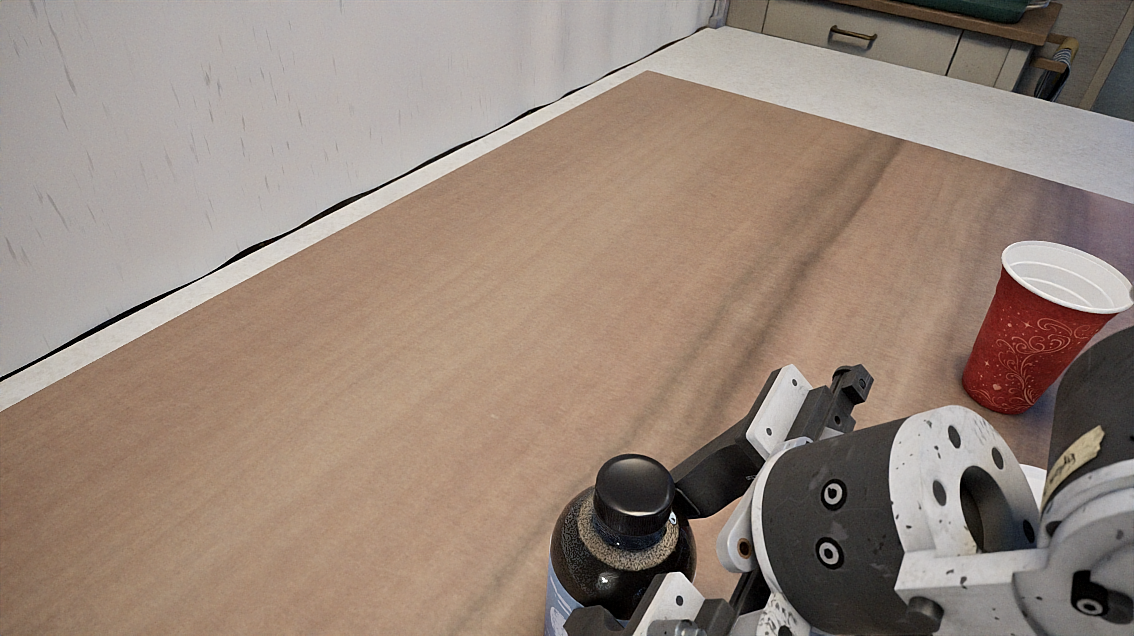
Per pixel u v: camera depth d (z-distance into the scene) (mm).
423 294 566
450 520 397
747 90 993
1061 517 126
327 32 590
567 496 415
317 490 409
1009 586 132
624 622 258
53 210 459
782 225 686
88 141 461
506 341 525
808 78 1051
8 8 394
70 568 360
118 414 447
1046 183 798
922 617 145
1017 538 171
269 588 358
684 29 1176
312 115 612
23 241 450
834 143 855
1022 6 1602
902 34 1591
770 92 992
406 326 533
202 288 560
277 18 544
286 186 613
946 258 653
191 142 523
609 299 574
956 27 1503
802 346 538
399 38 656
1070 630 133
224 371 484
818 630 192
